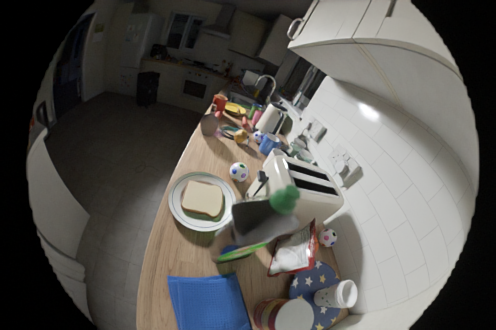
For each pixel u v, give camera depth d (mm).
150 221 926
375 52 155
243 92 1694
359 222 358
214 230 326
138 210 928
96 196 747
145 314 107
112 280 419
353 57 248
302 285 278
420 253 128
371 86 337
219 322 150
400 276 150
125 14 819
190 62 2326
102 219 673
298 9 1044
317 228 472
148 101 1945
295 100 1104
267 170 342
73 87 1258
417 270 110
